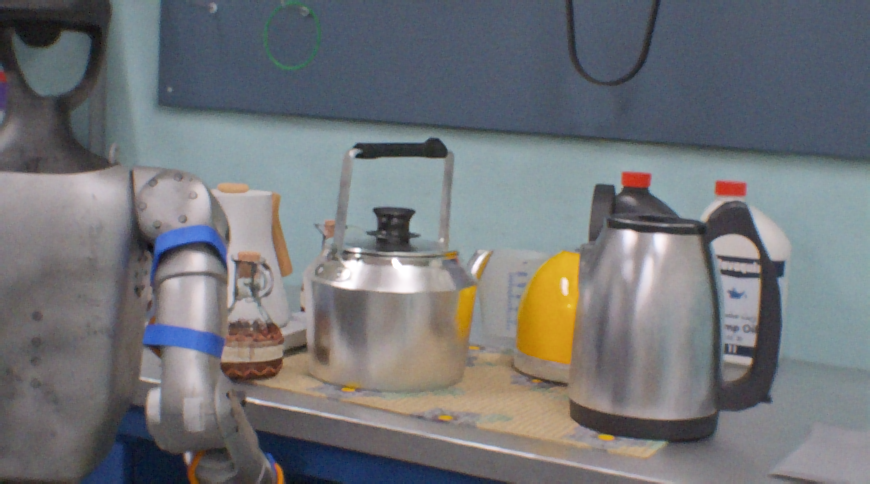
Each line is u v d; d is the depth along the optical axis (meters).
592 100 1.919
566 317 1.567
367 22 2.084
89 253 1.230
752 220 1.366
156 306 1.230
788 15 1.779
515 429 1.369
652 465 1.278
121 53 2.348
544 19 1.944
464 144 2.044
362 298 1.478
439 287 1.492
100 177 1.241
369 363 1.492
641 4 1.873
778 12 1.785
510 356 1.721
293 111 2.163
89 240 1.228
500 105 1.988
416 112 2.056
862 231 1.775
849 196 1.780
